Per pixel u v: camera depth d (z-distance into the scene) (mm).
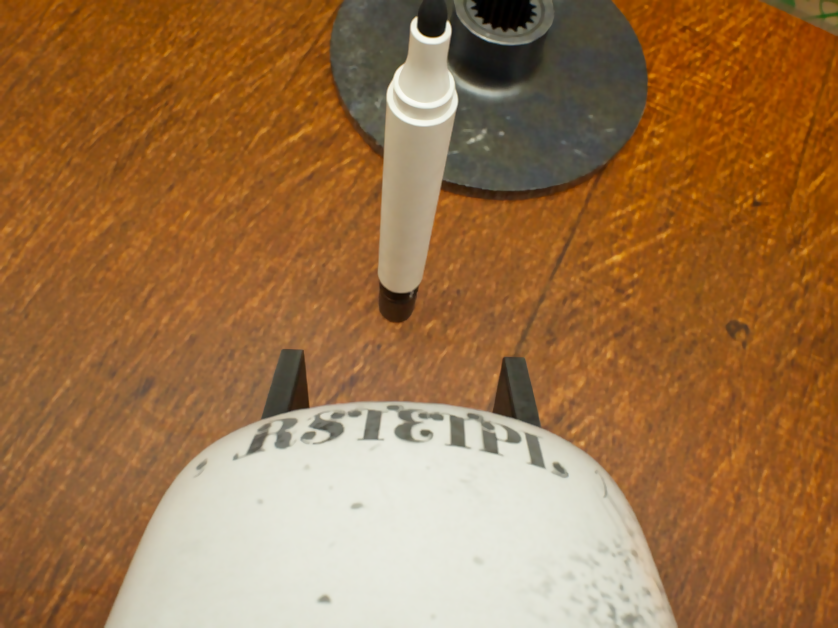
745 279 251
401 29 274
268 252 237
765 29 309
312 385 219
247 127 258
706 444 224
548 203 257
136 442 206
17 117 250
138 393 213
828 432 230
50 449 203
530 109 263
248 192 246
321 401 217
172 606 57
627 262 249
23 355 214
